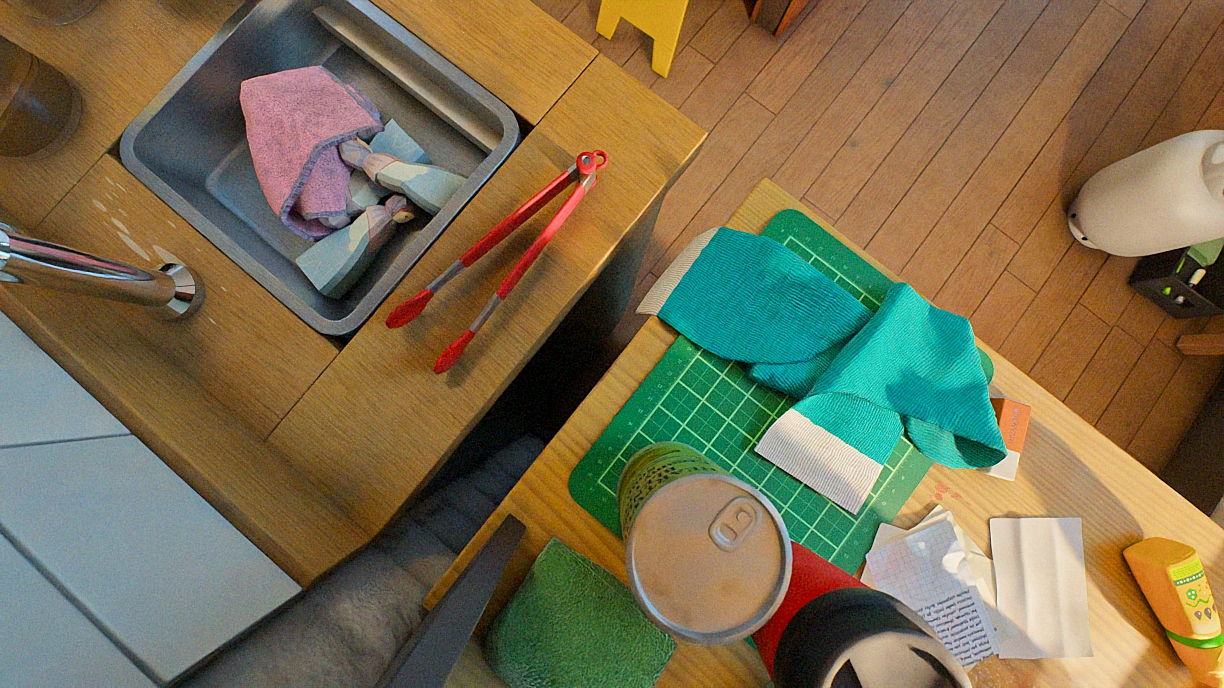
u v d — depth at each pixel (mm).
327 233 370
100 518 187
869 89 1283
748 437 295
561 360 597
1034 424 300
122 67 324
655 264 1236
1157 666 284
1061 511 294
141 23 328
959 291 1226
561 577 270
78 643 147
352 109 330
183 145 348
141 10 329
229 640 183
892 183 1255
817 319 292
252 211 380
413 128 387
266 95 313
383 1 329
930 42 1298
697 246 318
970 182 1257
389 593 285
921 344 292
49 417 210
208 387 301
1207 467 1098
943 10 1309
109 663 148
